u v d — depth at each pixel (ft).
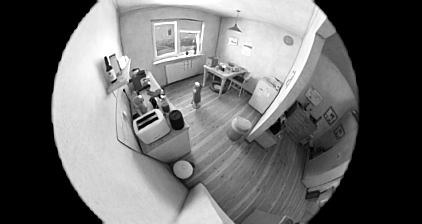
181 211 0.883
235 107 7.413
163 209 0.649
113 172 0.446
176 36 5.763
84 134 0.253
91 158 0.227
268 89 5.614
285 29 2.768
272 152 4.689
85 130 0.288
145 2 1.329
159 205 0.682
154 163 2.145
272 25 3.390
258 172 3.803
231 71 6.928
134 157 1.248
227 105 7.471
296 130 4.818
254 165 4.147
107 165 0.420
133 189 0.551
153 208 0.514
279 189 2.644
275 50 4.723
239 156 4.582
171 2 2.313
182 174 2.751
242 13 3.592
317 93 2.991
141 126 1.690
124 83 1.338
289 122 5.294
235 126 4.430
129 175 0.713
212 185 3.369
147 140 1.789
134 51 4.165
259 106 6.939
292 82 2.276
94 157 0.279
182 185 2.947
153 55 5.775
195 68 9.276
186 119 6.079
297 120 4.577
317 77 2.565
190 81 9.548
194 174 3.727
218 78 10.723
